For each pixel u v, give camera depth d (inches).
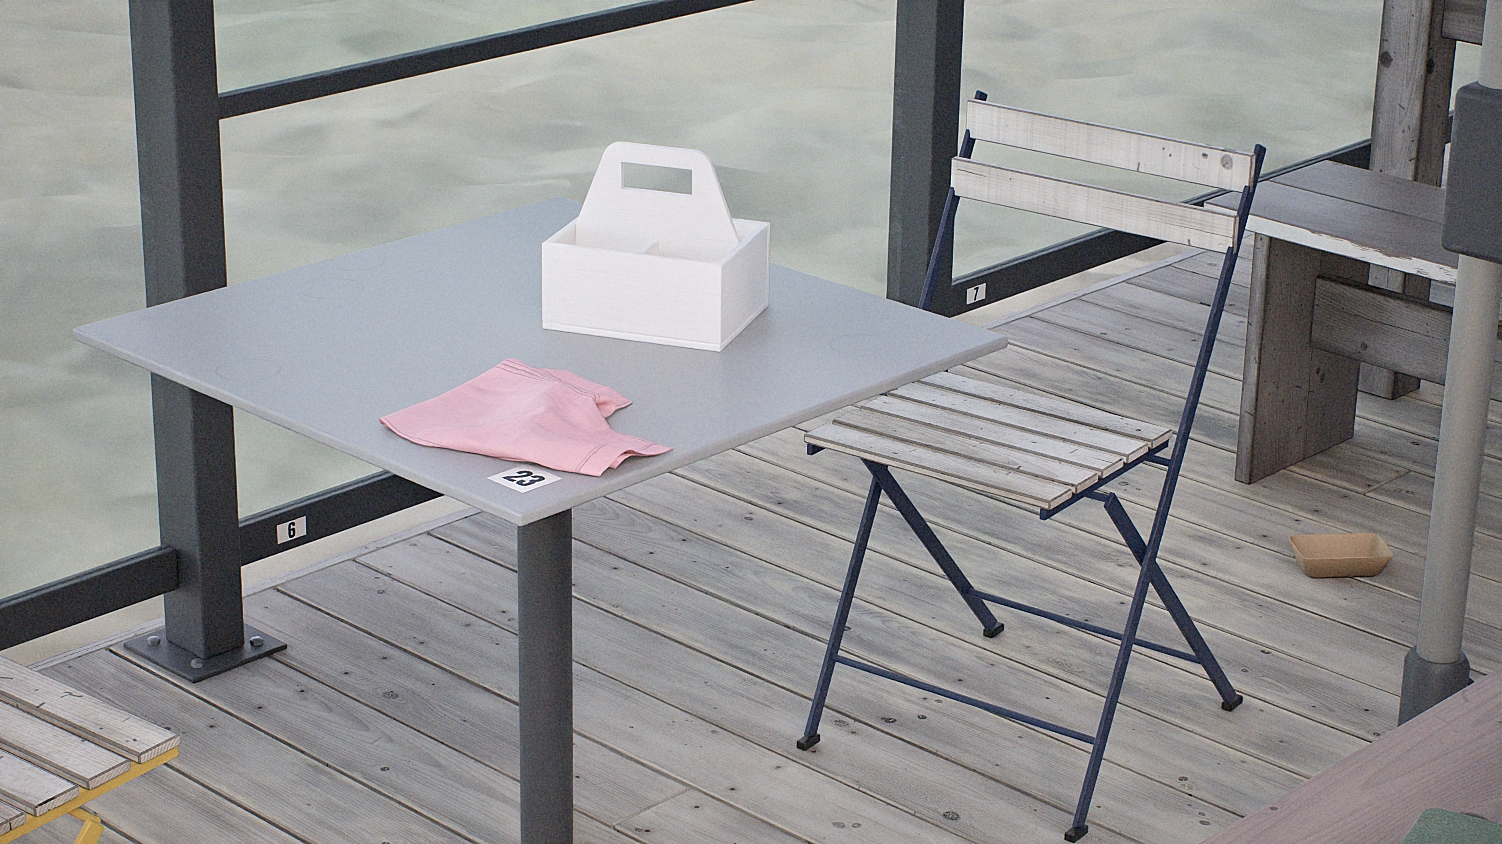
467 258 133.57
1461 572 128.73
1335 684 161.25
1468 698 70.94
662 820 145.89
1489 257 122.46
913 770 151.24
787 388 118.88
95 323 124.60
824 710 157.33
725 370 120.69
